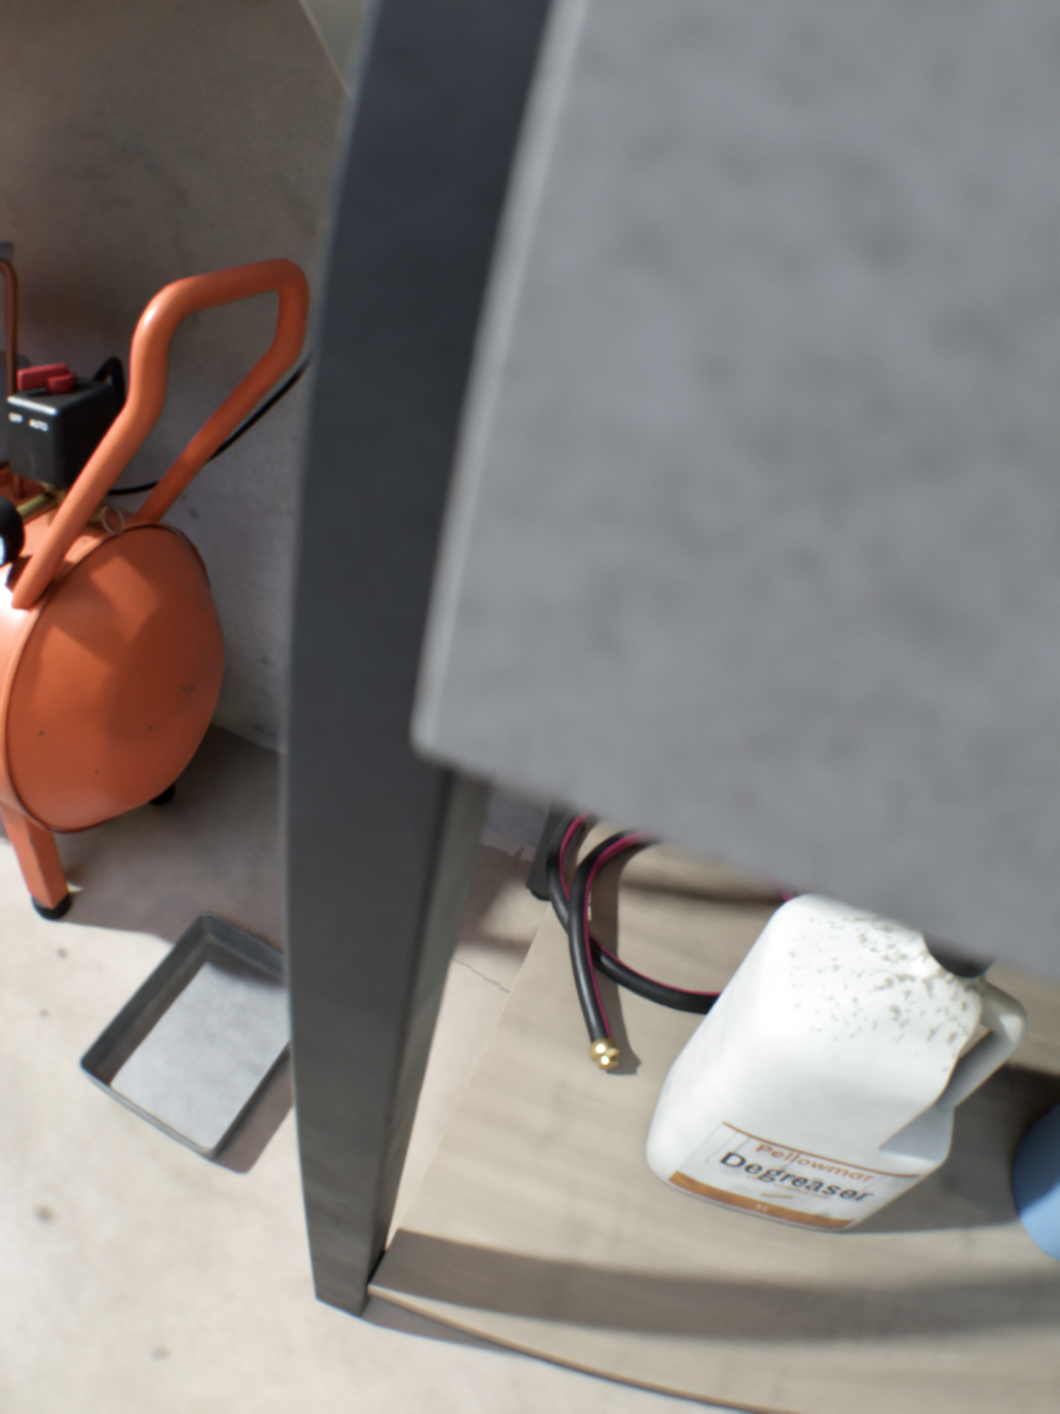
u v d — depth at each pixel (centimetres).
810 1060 40.8
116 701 60.9
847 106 5.5
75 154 69.7
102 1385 42.9
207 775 97.9
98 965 74.4
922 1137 45.2
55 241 76.4
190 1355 47.7
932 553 7.4
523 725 10.1
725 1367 42.5
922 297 6.3
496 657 9.7
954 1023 39.7
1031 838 8.6
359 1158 29.8
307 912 20.9
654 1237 50.2
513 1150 54.1
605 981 67.4
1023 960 9.6
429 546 14.0
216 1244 56.4
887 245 6.1
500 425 8.2
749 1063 43.5
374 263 11.6
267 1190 61.7
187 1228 56.8
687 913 74.8
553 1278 46.7
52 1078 63.5
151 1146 61.7
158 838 88.8
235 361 78.6
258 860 90.0
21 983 69.9
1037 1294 46.9
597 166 6.5
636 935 71.8
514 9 8.9
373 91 10.0
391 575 14.6
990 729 8.2
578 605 9.0
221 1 56.9
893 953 42.4
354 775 17.5
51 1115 60.6
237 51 59.8
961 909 9.5
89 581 59.4
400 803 17.5
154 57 61.5
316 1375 49.4
